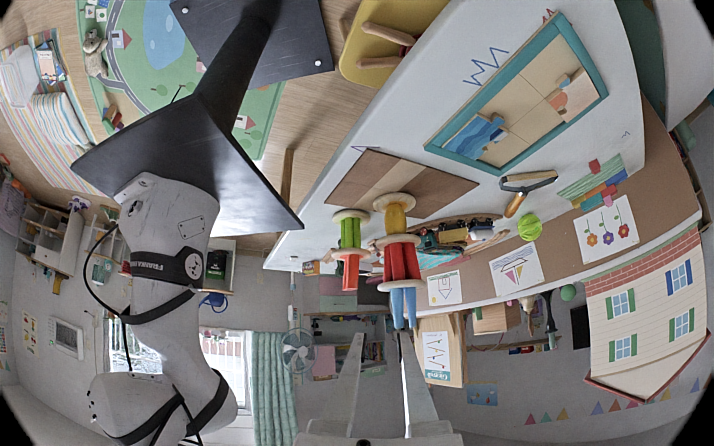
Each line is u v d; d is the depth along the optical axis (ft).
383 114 0.882
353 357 0.483
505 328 2.609
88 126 2.448
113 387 0.440
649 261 1.033
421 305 3.830
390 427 8.039
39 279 3.587
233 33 1.668
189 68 2.249
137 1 1.221
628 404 1.930
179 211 0.956
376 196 1.448
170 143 0.745
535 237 1.766
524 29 0.503
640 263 1.131
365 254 1.536
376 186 1.344
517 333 6.990
